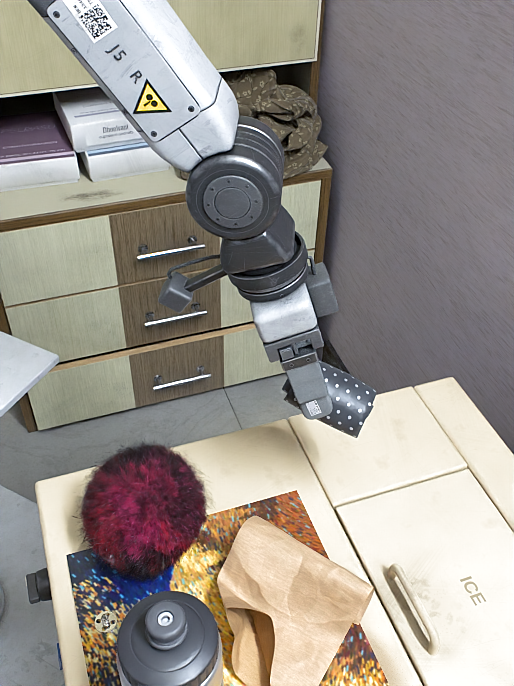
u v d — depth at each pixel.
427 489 0.790
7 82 1.190
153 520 0.652
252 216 0.530
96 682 0.626
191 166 0.514
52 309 1.368
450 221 1.072
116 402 1.562
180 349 1.523
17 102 1.562
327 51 1.345
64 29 0.454
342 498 0.778
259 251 0.558
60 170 1.288
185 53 0.478
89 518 0.670
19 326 1.368
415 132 1.113
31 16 1.137
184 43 0.483
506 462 0.819
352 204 1.383
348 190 1.387
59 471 1.488
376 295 1.368
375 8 1.148
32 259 1.283
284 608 0.670
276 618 0.670
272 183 0.514
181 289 0.618
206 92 0.484
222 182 0.513
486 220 0.987
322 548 0.729
